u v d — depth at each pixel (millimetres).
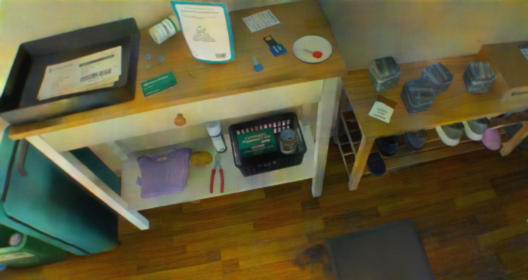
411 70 1255
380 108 1155
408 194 1493
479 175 1530
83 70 810
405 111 1157
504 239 1370
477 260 1329
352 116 1390
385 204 1472
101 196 1102
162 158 1332
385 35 1156
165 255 1372
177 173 1290
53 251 1267
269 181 1302
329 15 1035
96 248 1279
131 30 871
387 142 1293
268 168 1287
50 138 796
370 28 1115
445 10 1098
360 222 1434
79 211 1098
